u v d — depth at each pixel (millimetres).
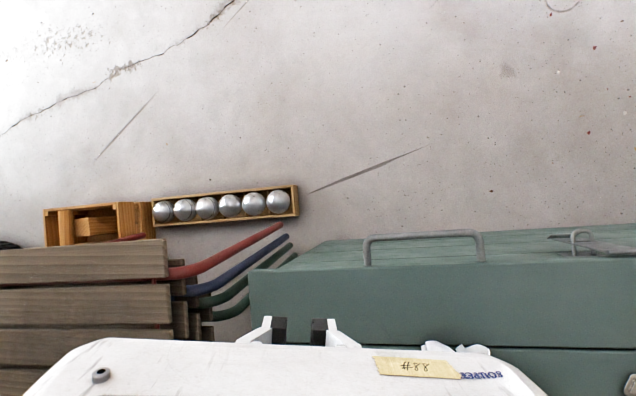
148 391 117
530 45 860
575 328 367
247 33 1048
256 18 1041
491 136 882
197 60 1090
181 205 1011
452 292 397
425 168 921
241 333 1052
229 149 1062
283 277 447
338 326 430
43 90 1244
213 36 1077
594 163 826
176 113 1108
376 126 952
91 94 1191
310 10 999
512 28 869
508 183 872
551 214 848
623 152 812
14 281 541
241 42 1053
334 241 891
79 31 1205
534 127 857
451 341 397
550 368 372
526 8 862
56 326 565
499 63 877
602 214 822
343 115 975
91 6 1192
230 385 123
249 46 1046
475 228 891
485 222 885
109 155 1172
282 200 938
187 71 1099
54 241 1071
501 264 385
